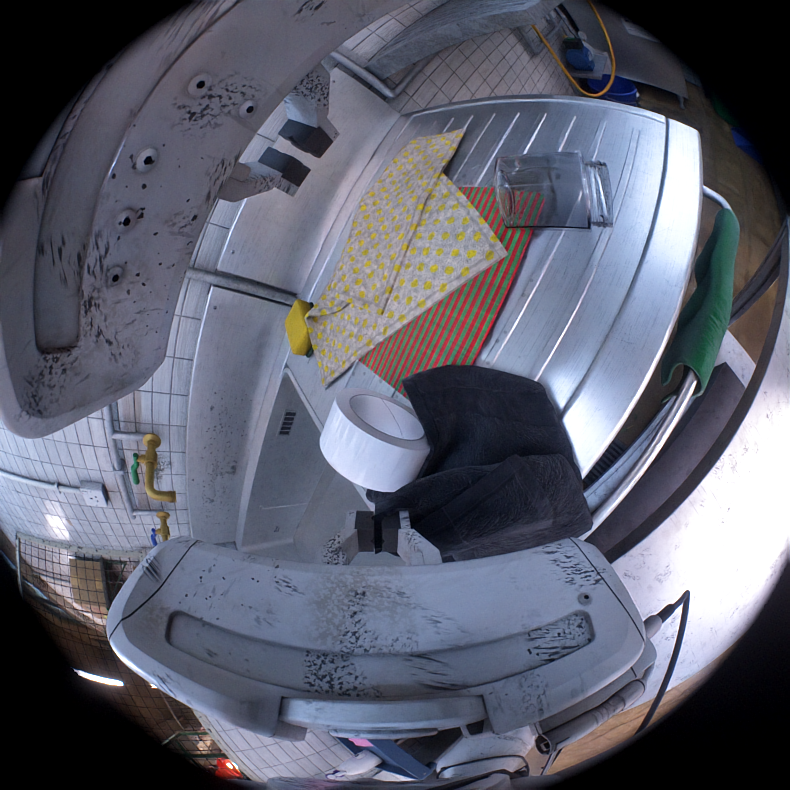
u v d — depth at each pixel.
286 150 0.344
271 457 0.677
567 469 0.159
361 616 0.062
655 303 0.135
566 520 0.154
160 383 0.451
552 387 0.200
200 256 0.385
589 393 0.174
